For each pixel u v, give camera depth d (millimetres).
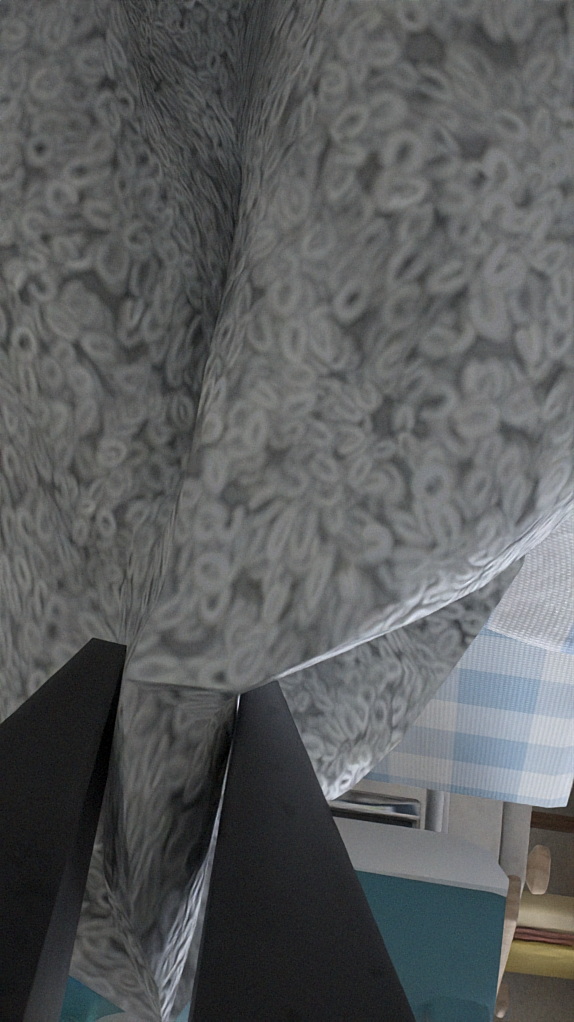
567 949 2307
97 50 93
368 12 86
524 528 88
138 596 96
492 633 419
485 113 82
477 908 568
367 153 84
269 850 81
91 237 94
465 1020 558
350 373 84
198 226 102
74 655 93
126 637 97
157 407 97
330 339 85
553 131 83
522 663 432
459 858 571
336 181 85
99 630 100
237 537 86
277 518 85
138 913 84
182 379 98
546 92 82
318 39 90
